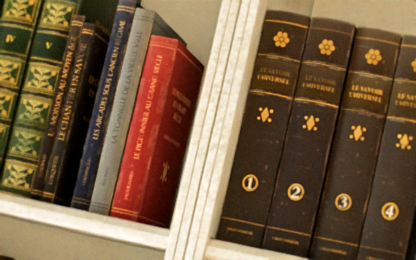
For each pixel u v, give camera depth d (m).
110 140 1.198
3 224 1.461
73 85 1.209
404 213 1.125
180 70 1.231
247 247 1.127
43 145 1.209
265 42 1.176
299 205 1.139
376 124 1.147
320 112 1.150
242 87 1.152
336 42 1.158
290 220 1.138
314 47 1.163
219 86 1.149
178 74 1.227
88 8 1.266
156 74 1.198
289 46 1.168
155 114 1.193
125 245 1.424
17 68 1.236
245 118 1.169
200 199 1.135
